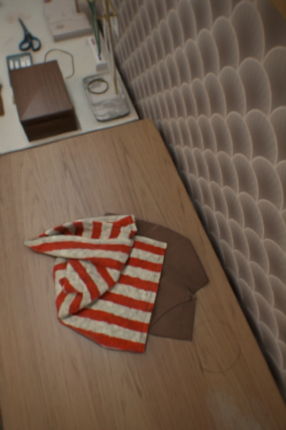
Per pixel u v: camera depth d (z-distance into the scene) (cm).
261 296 61.5
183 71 66.0
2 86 114.8
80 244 70.8
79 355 64.4
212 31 50.7
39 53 122.6
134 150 86.8
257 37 40.7
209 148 64.7
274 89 40.5
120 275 69.2
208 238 81.2
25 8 135.1
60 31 123.5
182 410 60.1
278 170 44.6
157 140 88.2
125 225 73.4
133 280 68.6
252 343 65.2
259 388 61.6
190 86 64.8
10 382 62.3
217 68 52.5
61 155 86.2
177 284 68.3
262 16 38.7
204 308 68.3
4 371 63.1
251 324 70.4
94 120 107.7
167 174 83.3
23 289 70.3
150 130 89.8
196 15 54.1
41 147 87.4
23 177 83.1
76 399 61.0
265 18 38.3
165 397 61.0
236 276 70.6
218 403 60.6
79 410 60.2
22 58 120.6
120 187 81.6
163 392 61.4
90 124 106.9
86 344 65.3
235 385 61.9
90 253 68.9
